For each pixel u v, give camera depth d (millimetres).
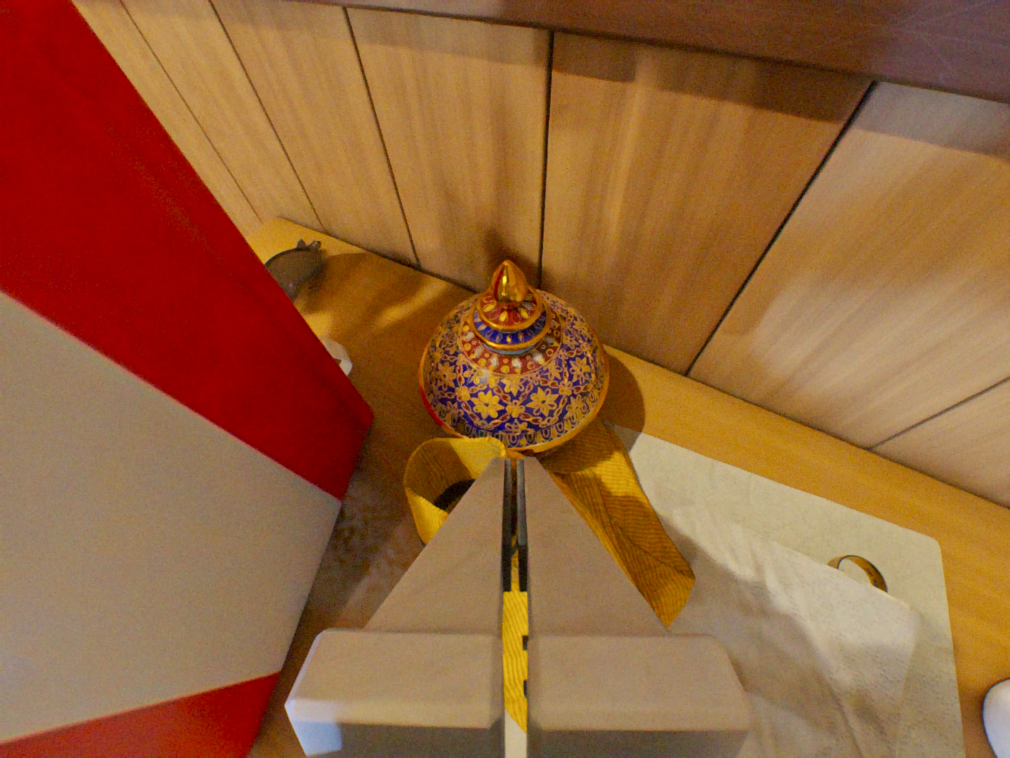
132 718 99
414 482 148
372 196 268
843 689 151
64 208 74
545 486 98
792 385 206
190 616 115
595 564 73
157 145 93
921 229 127
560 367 153
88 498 84
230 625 131
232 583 130
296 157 277
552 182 188
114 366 87
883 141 116
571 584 68
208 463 116
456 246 263
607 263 209
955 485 198
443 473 163
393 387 245
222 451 120
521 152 184
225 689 132
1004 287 127
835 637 159
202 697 122
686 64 127
